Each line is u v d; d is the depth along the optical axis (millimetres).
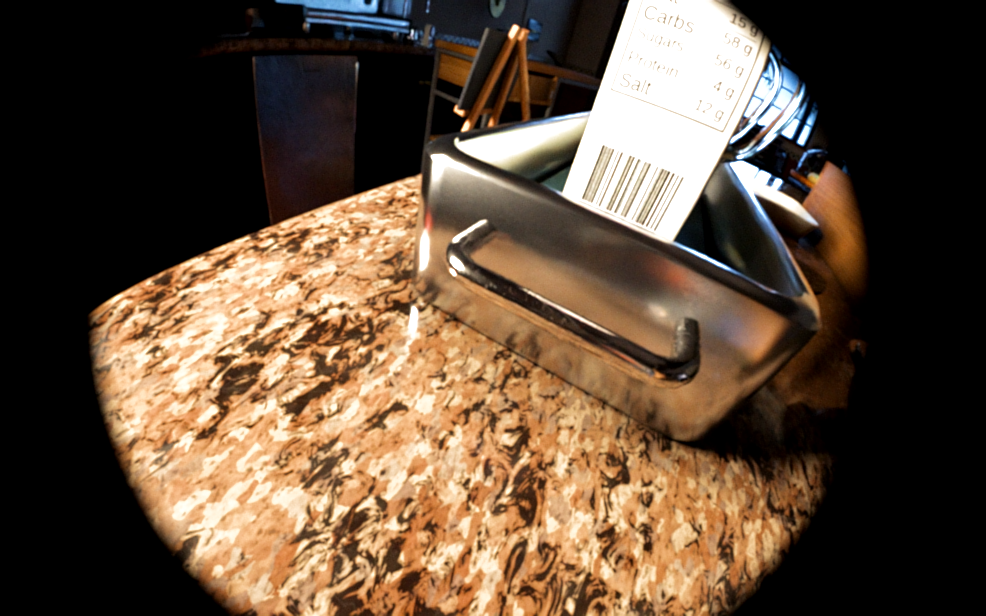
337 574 83
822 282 296
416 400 131
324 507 96
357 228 214
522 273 134
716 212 276
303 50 1286
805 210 512
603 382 140
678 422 131
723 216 248
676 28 116
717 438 146
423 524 99
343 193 1941
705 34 112
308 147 1587
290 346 136
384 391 131
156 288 141
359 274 180
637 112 139
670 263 105
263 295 154
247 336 135
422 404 130
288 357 132
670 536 109
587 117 316
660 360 89
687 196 146
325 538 89
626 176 155
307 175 1663
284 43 1186
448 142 137
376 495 102
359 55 1573
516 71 324
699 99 125
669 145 139
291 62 1291
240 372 122
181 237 1242
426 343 154
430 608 82
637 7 119
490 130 169
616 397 140
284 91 1335
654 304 114
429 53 1908
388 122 1973
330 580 82
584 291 124
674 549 106
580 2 4916
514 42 272
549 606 88
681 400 126
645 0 116
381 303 167
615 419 144
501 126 182
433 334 159
